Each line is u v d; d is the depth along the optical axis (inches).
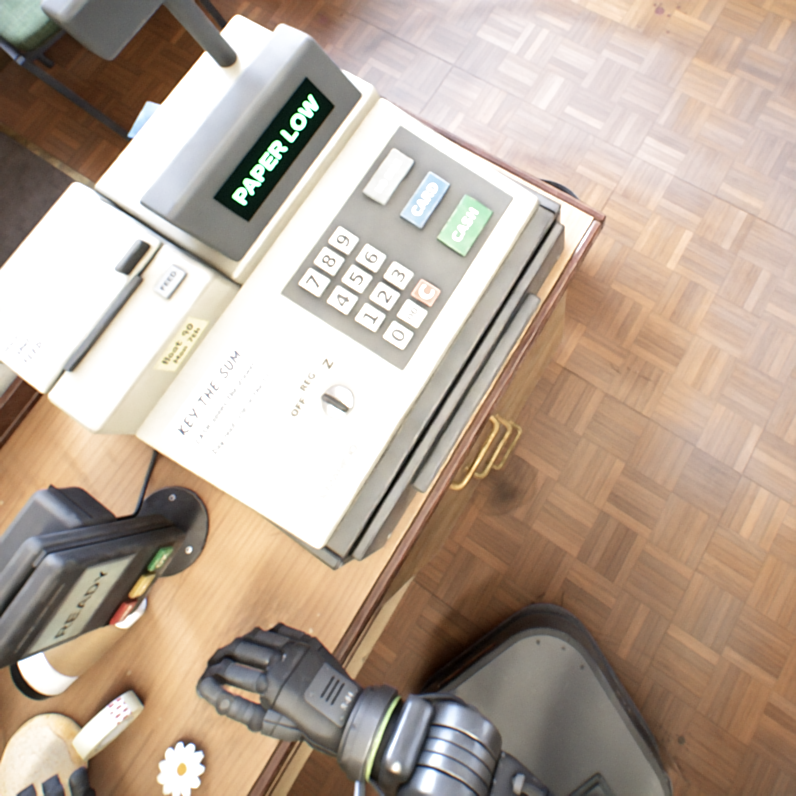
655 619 56.05
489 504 59.99
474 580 58.12
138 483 26.80
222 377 21.29
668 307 64.31
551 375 63.16
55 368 19.55
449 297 22.78
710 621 55.68
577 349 63.74
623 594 56.83
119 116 76.43
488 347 23.72
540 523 59.14
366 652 53.54
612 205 68.09
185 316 19.94
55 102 77.77
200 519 25.97
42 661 22.78
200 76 23.82
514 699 46.64
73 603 18.48
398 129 23.60
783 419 60.24
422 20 77.22
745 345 62.58
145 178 22.68
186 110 23.42
